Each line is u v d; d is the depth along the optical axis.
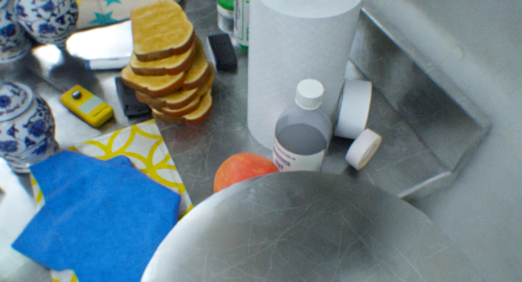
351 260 0.362
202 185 0.605
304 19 0.460
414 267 0.364
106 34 0.790
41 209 0.572
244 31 0.734
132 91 0.684
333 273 0.354
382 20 0.668
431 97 0.609
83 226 0.543
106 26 0.803
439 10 0.581
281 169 0.559
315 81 0.488
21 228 0.562
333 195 0.405
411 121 0.666
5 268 0.531
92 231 0.540
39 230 0.555
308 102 0.480
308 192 0.407
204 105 0.673
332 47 0.497
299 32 0.473
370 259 0.364
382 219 0.391
